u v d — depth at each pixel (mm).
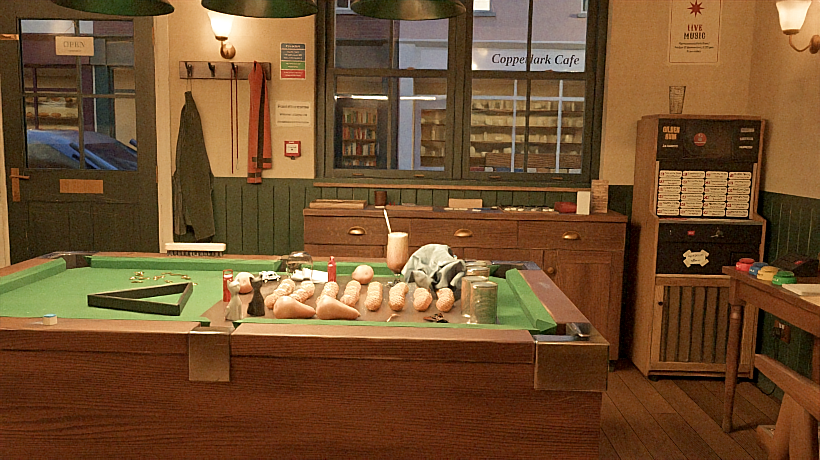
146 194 4106
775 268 2770
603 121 4048
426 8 2167
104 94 4047
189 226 4124
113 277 2422
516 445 1643
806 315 2474
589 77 4054
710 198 3710
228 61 3993
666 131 3660
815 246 3241
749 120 3643
